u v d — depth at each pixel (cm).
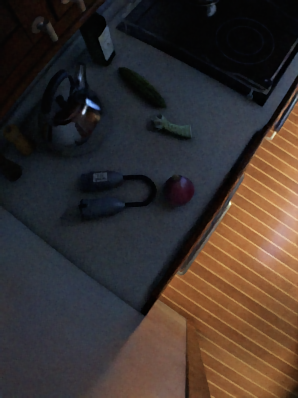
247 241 184.2
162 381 43.6
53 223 100.7
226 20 110.7
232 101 104.6
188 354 72.9
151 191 100.5
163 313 130.0
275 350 170.7
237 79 99.4
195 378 53.9
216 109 104.4
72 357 32.3
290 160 191.7
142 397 33.5
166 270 95.6
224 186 99.2
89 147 102.1
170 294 181.5
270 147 194.1
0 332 26.6
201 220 97.7
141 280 95.5
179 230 97.6
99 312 60.4
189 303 179.8
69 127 94.4
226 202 112.7
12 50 48.5
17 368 22.9
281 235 183.4
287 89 104.2
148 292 94.6
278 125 119.7
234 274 181.1
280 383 166.5
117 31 113.4
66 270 78.5
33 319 35.0
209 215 94.4
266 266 180.6
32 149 104.9
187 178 94.8
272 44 107.5
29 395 20.5
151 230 98.2
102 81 109.4
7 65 49.5
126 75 105.9
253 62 106.4
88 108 95.4
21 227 91.4
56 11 51.0
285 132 195.3
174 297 181.0
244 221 186.6
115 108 106.9
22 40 48.9
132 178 99.5
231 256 183.2
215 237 186.0
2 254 51.0
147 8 114.1
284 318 174.0
